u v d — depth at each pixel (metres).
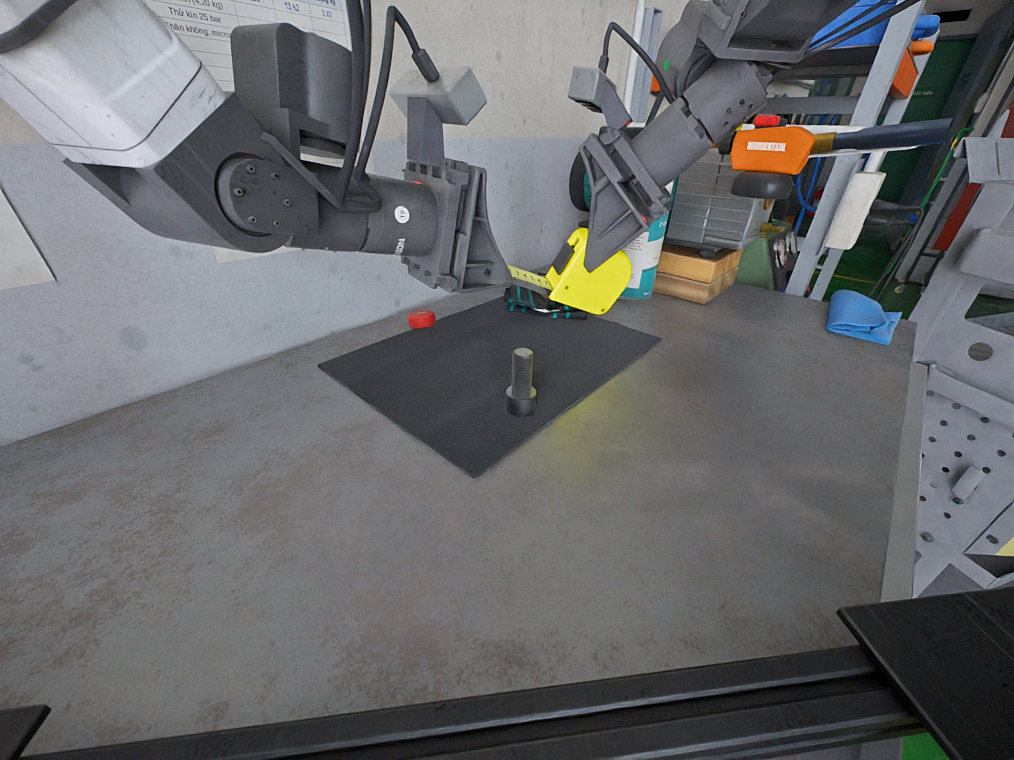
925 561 0.877
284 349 0.544
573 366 0.494
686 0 0.932
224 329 0.483
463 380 0.462
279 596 0.253
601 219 0.417
